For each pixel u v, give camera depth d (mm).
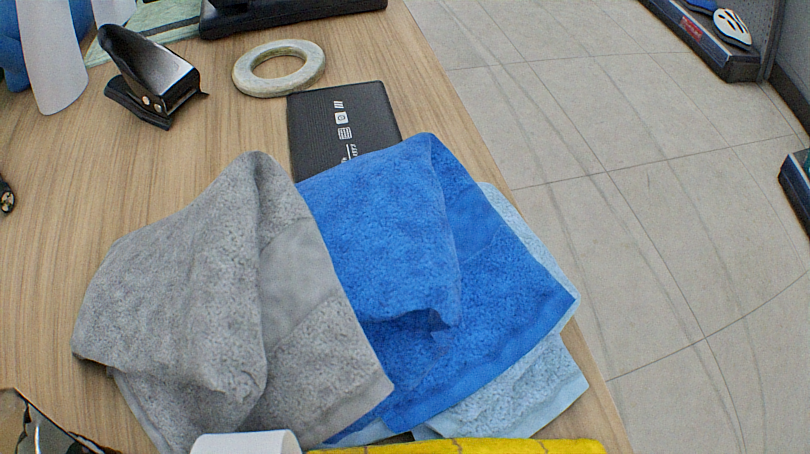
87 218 321
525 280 241
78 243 306
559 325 244
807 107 1659
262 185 245
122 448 216
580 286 1221
